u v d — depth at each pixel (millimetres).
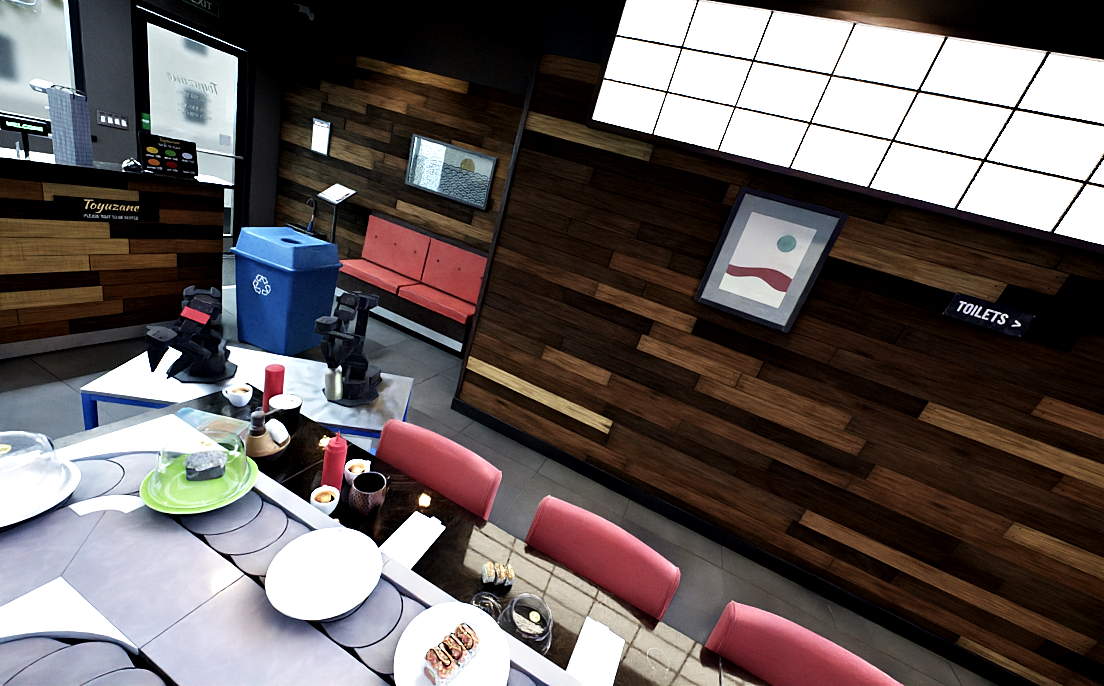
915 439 2073
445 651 519
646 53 2090
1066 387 1822
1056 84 1603
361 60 4113
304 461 1251
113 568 548
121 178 2420
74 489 635
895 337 2009
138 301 2717
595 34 2204
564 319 2627
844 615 2305
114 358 2548
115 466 691
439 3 3694
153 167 2543
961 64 1686
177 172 2660
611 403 2632
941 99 1730
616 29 2096
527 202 2549
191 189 2748
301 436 1346
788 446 2294
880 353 2046
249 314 3030
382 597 617
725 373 2337
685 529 2593
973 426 1971
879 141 1832
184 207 2750
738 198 2102
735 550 2522
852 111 1844
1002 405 1915
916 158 1799
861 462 2178
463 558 1099
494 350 2867
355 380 1721
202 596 548
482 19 3585
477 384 2982
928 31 1684
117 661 468
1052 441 1877
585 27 2214
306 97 4451
